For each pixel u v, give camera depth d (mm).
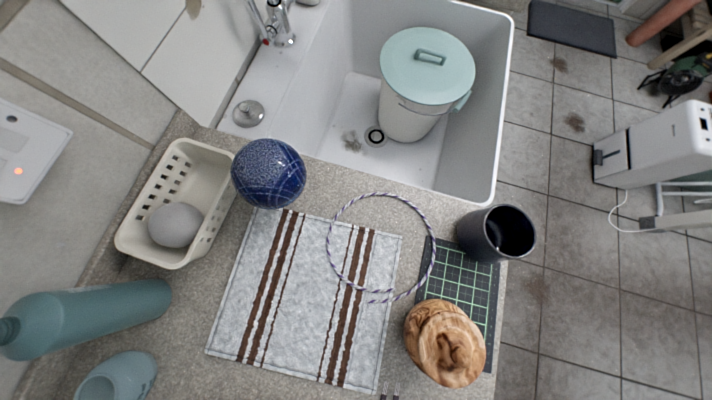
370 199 388
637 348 1164
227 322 325
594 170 1406
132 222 310
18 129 193
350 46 780
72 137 254
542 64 1651
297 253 355
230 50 442
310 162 402
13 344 186
